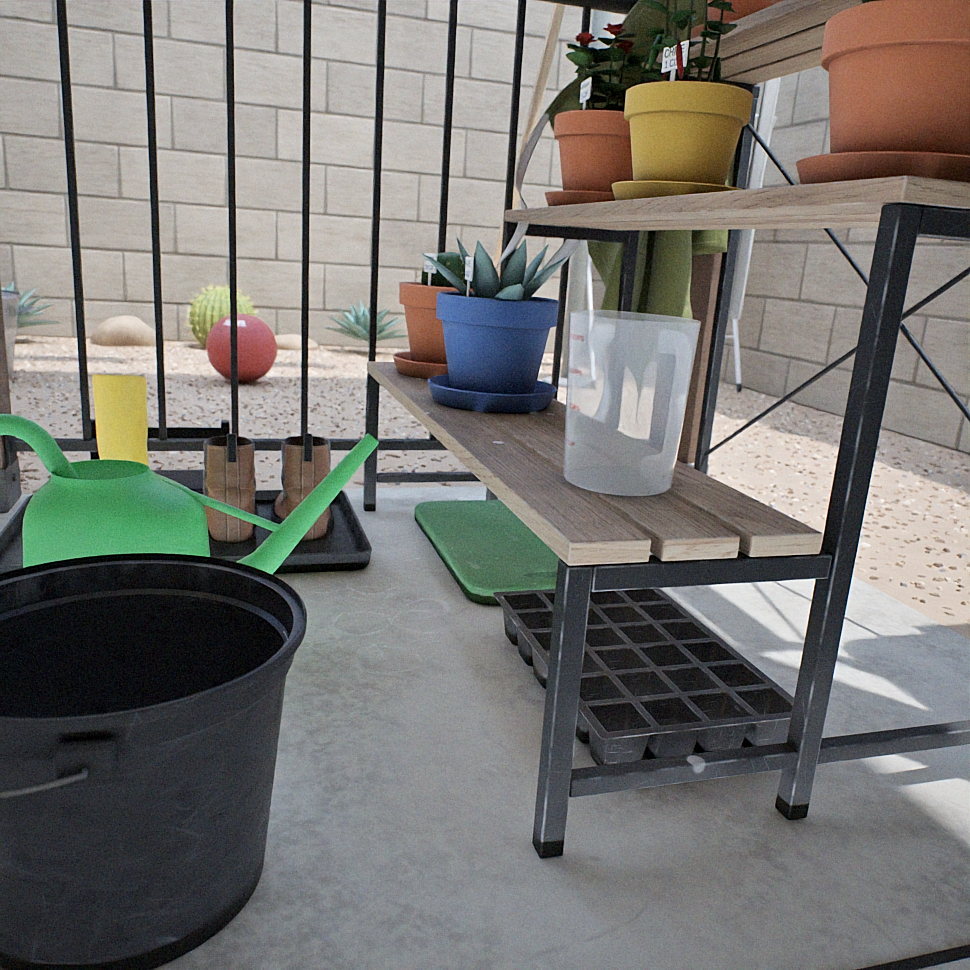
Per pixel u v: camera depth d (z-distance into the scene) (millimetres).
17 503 1399
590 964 563
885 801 760
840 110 709
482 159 3787
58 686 653
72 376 2605
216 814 528
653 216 978
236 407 1453
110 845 489
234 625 667
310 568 1186
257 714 536
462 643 1010
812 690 691
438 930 582
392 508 1511
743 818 723
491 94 3723
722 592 1225
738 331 3417
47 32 3198
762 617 1146
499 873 639
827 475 2001
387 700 872
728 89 992
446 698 884
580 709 782
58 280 3431
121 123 3347
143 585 675
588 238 1466
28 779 464
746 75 1414
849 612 1184
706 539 621
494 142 3782
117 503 864
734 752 700
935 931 612
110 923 509
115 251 3465
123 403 1107
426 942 571
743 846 688
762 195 744
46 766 461
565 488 724
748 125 1481
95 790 473
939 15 633
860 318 2759
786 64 1321
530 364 1060
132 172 3404
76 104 3287
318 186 3620
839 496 656
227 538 1176
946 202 602
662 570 617
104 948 514
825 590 673
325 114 3554
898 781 792
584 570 597
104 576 664
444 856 653
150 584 676
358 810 699
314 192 3621
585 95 1245
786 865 669
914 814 745
